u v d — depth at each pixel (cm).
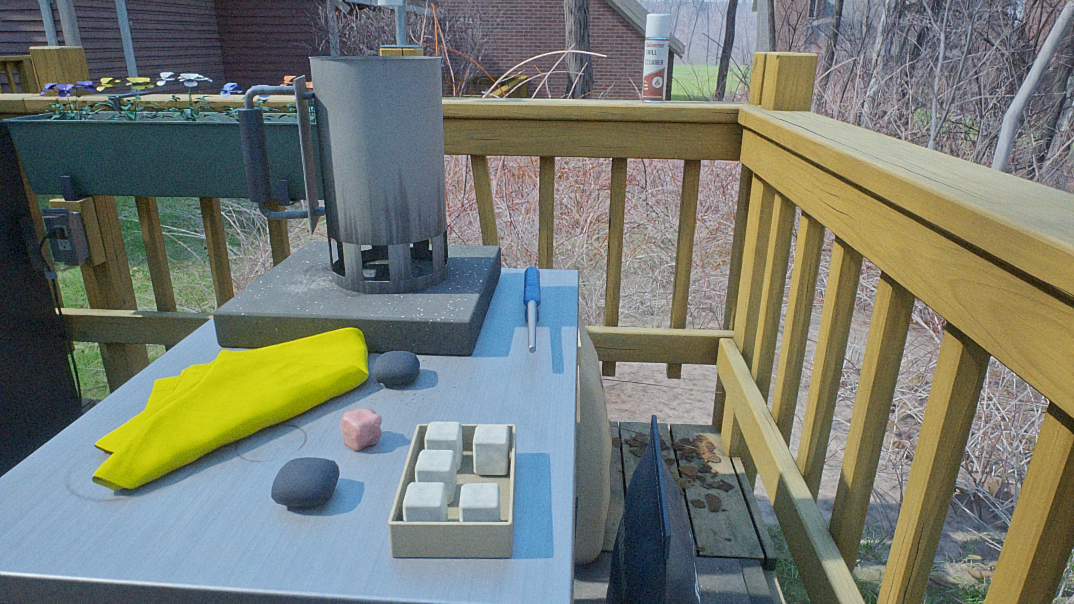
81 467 56.4
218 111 165.0
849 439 101.6
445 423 56.5
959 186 70.7
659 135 162.2
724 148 162.3
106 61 725.6
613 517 158.5
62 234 174.3
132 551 47.2
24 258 171.0
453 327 75.8
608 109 159.3
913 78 1042.2
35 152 150.3
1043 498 59.0
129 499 52.6
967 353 73.3
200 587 44.4
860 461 99.7
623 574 99.2
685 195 170.7
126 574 45.1
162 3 819.9
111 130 147.1
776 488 124.4
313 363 72.9
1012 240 56.4
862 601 93.7
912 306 90.7
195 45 892.7
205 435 57.5
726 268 423.9
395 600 43.7
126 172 151.0
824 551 103.0
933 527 81.5
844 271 108.3
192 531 49.3
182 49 865.0
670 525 95.8
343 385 67.4
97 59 712.2
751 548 148.9
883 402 96.0
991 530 198.7
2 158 163.2
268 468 56.7
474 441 54.4
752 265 162.8
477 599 43.6
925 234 73.7
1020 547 61.8
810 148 107.4
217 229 181.9
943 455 77.9
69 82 170.5
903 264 78.6
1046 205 62.7
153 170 150.4
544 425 63.6
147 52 794.1
